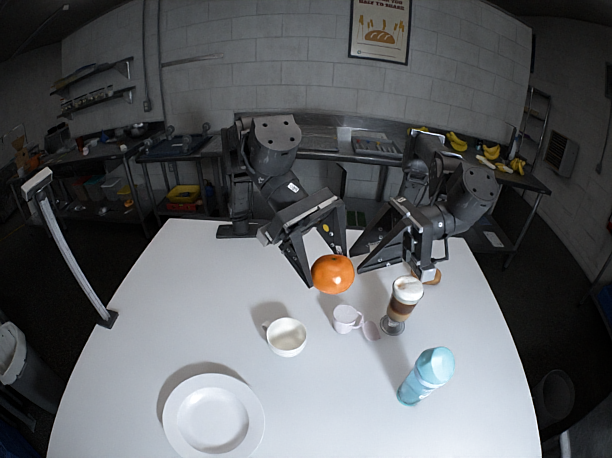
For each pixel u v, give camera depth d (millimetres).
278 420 460
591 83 1309
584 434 201
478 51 1490
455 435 402
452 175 347
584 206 1956
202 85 1888
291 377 545
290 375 549
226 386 489
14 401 609
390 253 377
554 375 775
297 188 380
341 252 425
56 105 3664
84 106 1739
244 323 659
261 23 1569
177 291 727
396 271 832
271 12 1510
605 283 1491
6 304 1243
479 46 1459
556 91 2117
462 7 1272
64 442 266
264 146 308
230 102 1983
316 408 486
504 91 1646
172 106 1996
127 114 2019
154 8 1392
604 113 1258
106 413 389
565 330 1372
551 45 1813
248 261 849
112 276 1797
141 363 524
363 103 1930
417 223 337
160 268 798
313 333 645
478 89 1698
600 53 842
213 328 638
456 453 365
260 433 409
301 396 508
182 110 2022
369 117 1996
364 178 2333
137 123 1997
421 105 1878
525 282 1869
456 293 751
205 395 478
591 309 1470
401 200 395
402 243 371
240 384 493
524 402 420
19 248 1908
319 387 527
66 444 265
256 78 1856
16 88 2087
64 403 358
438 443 395
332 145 1593
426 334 636
